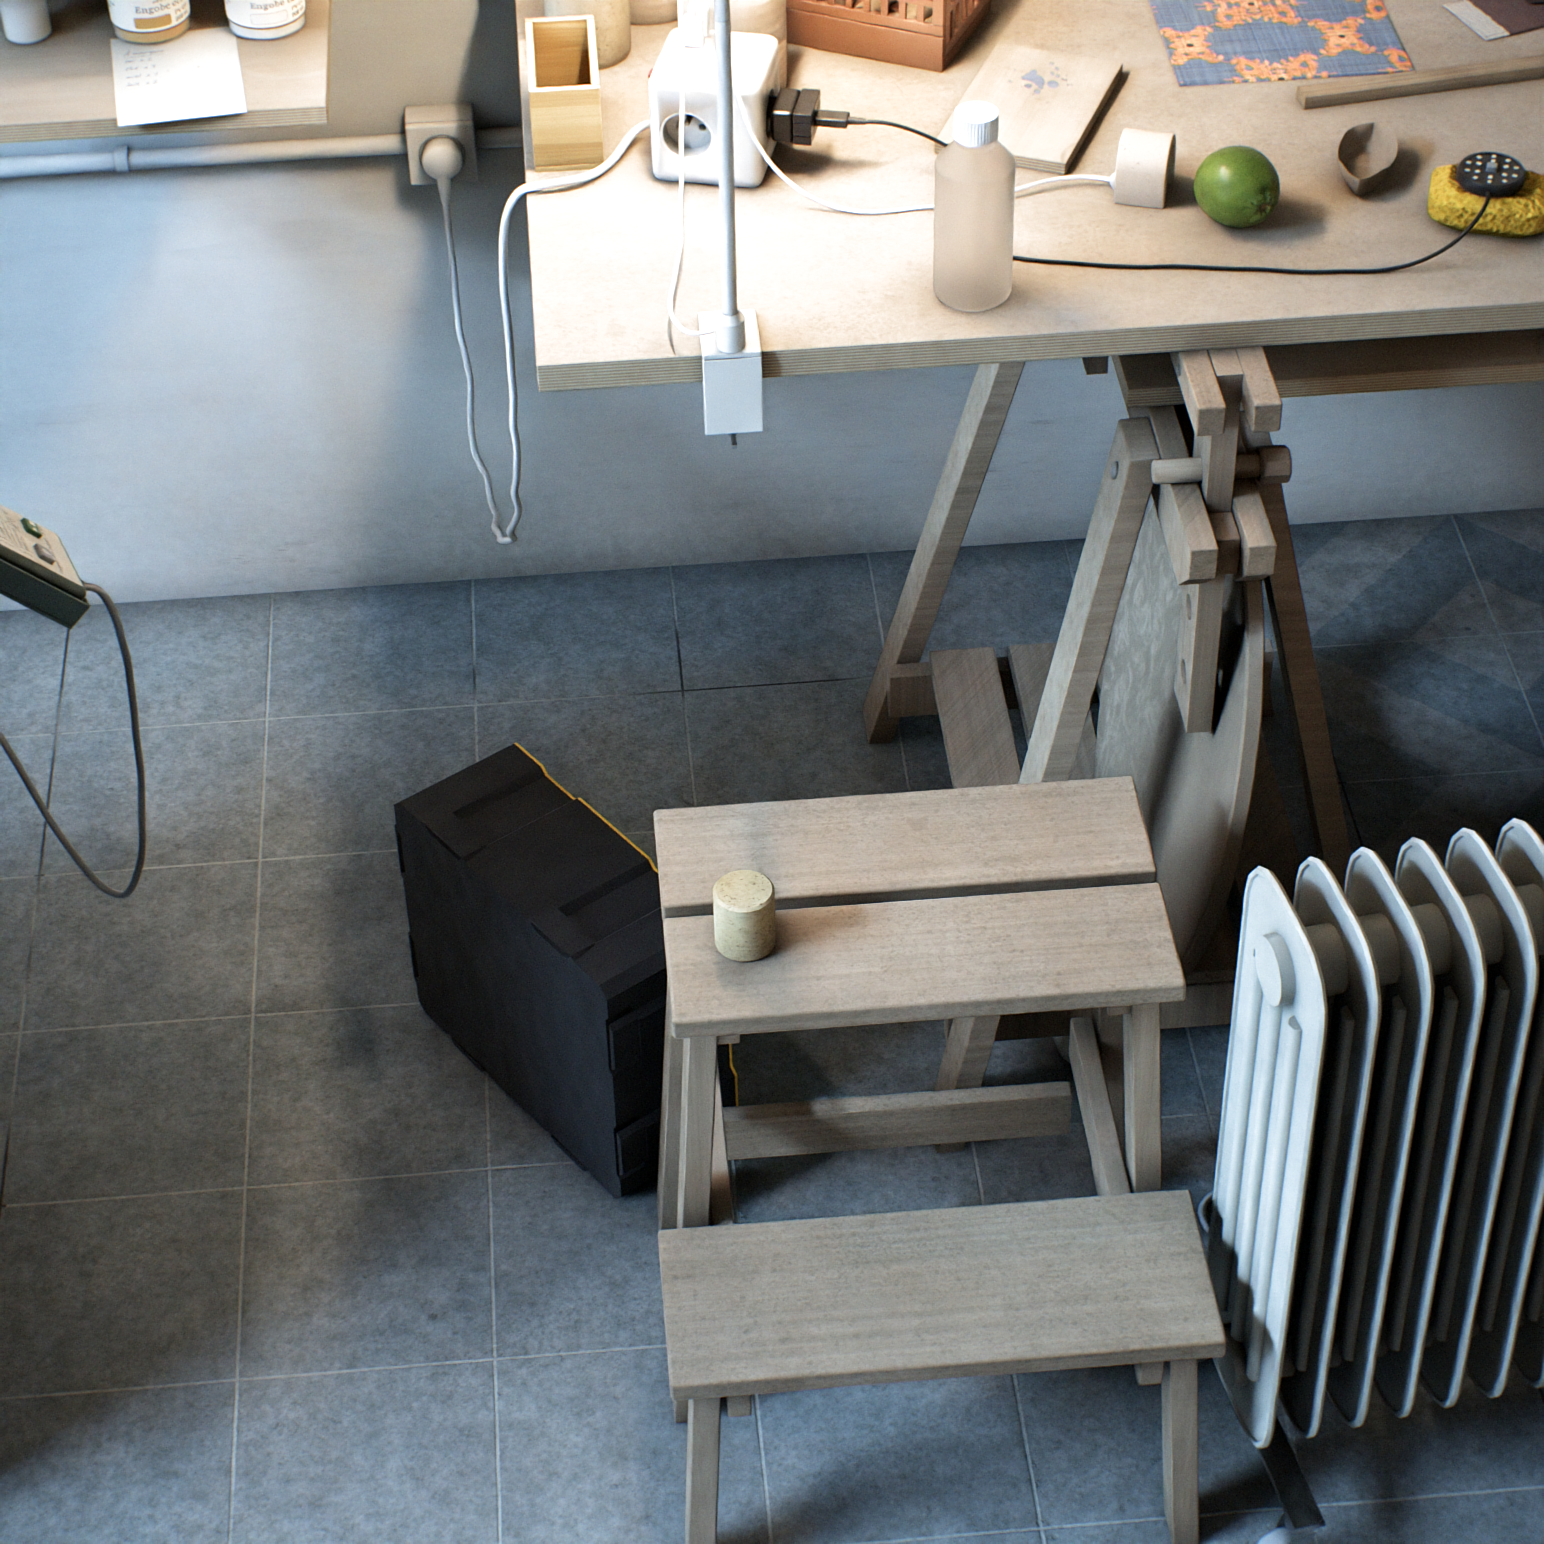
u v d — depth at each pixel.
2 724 3.456
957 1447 2.734
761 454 3.551
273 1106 3.038
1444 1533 2.662
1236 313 2.486
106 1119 3.030
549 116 2.625
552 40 2.707
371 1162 2.984
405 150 3.243
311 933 3.210
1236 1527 2.670
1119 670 3.028
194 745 3.425
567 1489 2.709
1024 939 2.474
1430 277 2.519
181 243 3.316
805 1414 2.763
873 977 2.446
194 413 3.453
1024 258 2.544
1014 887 2.527
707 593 3.602
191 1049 3.095
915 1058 3.070
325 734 3.435
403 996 3.143
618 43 2.774
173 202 3.285
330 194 3.294
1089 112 2.690
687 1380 2.467
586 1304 2.856
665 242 2.575
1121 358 2.662
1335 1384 2.648
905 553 3.650
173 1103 3.043
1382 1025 2.390
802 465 3.565
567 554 3.617
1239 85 2.742
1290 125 2.692
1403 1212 2.534
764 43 2.618
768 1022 2.424
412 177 3.243
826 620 3.563
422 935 3.034
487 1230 2.921
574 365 2.453
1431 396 3.577
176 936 3.210
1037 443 3.573
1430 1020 2.300
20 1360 2.820
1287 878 3.049
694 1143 2.541
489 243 3.348
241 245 3.324
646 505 3.582
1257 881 2.362
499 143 3.246
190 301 3.362
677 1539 2.670
